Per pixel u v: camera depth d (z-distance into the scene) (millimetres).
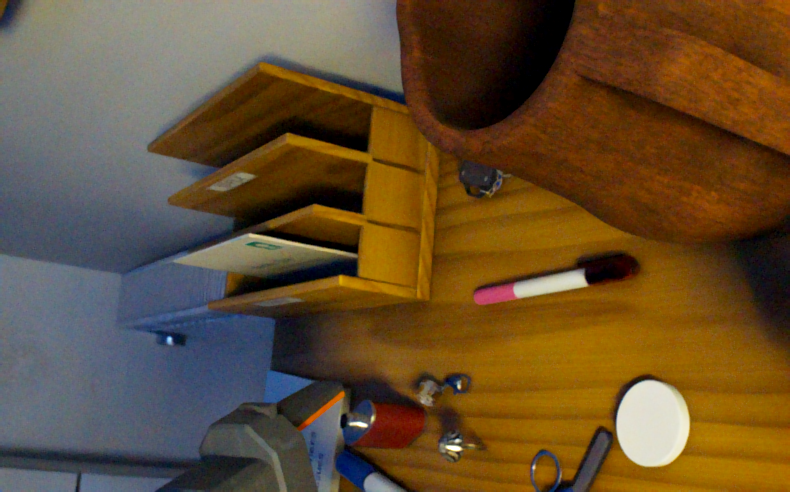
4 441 1632
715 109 262
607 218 373
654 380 450
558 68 288
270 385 817
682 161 325
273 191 718
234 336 1467
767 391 392
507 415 543
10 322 1667
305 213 602
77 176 1031
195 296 1219
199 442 1843
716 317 424
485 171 588
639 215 355
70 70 695
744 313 411
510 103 385
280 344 834
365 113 650
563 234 529
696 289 438
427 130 341
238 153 775
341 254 652
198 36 616
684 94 254
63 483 1447
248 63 658
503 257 574
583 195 348
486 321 577
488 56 383
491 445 551
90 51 654
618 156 318
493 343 567
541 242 545
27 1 575
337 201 735
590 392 487
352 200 727
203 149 770
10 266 1680
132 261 1621
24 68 697
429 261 639
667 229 357
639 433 443
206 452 452
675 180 332
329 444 705
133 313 1468
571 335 508
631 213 356
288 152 609
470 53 377
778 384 388
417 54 359
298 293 651
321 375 755
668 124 311
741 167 326
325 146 604
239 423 437
